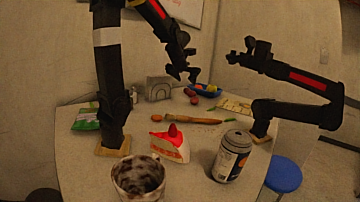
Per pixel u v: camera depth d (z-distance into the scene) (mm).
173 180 242
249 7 987
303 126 789
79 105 470
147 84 647
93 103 521
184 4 835
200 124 506
